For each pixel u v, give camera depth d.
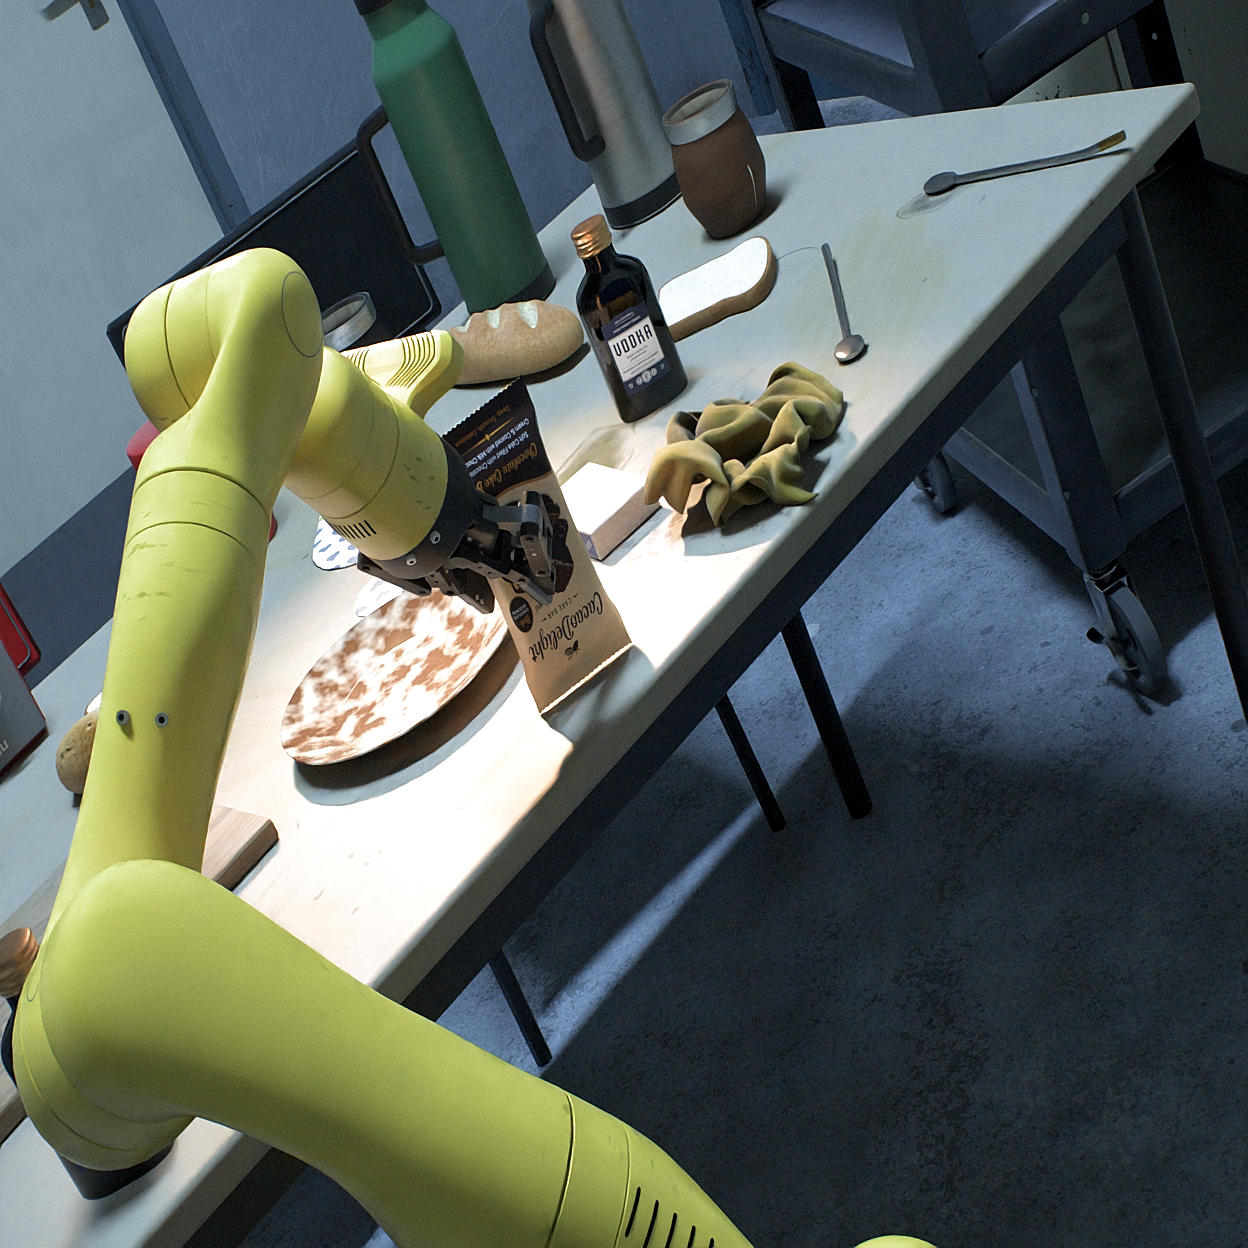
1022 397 2.266
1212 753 2.214
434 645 1.472
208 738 0.920
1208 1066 1.877
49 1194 1.169
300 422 1.004
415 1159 0.834
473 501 1.176
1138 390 2.472
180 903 0.818
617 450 1.596
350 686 1.485
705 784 2.662
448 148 1.887
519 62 4.571
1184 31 2.953
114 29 4.041
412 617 1.511
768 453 1.385
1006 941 2.143
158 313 1.003
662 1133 2.175
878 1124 2.028
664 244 1.918
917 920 2.240
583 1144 0.872
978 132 1.743
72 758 1.542
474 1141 0.846
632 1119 2.217
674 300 1.747
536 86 4.605
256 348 0.973
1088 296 2.734
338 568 1.692
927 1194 1.924
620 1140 0.888
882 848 2.371
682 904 2.480
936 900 2.251
